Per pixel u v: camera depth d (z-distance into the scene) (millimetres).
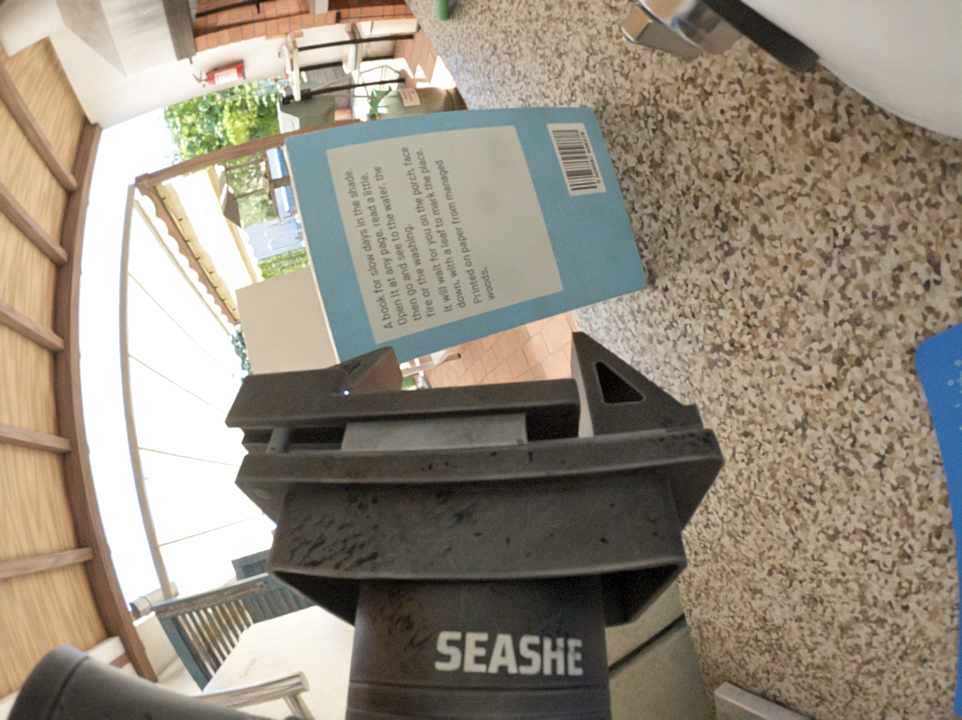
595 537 71
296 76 2382
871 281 126
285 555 74
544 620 67
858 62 50
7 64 912
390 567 71
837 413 157
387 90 3266
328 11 1782
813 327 160
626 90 214
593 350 136
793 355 175
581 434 136
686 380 252
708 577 269
